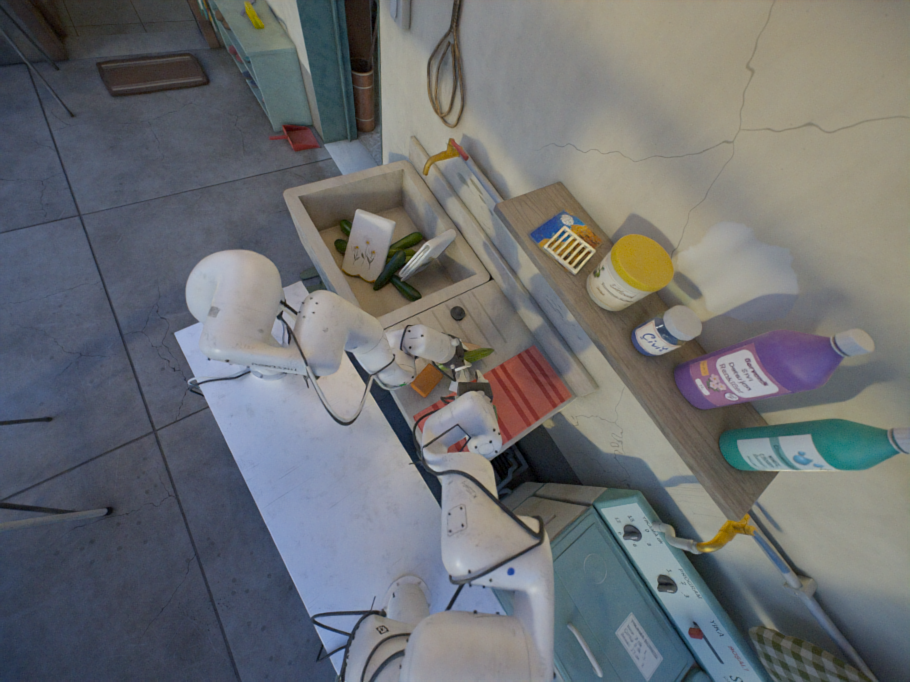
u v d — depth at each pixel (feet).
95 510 4.256
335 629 2.342
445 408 2.096
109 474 4.638
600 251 2.358
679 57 1.650
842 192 1.395
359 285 4.300
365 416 3.147
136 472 4.708
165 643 4.104
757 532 2.212
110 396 5.003
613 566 3.077
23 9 6.504
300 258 6.568
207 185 6.797
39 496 4.403
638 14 1.714
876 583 1.946
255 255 1.572
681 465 2.816
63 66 7.237
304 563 2.616
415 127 4.072
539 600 1.230
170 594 4.285
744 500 1.819
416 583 2.686
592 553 3.084
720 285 1.942
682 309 1.846
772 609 2.674
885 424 1.603
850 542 1.966
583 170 2.374
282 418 2.995
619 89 1.943
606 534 3.185
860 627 2.140
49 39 6.962
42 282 5.438
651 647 2.880
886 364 1.510
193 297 1.627
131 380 5.141
